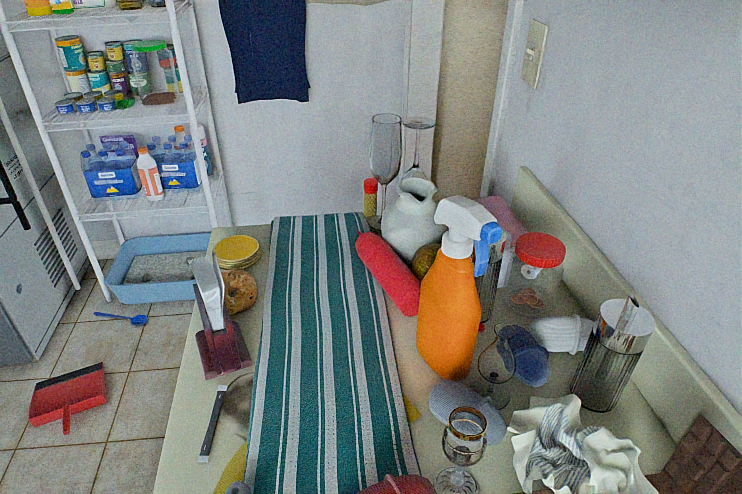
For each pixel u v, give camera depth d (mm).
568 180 822
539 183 914
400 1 1903
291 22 1861
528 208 943
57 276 2034
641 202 638
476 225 512
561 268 831
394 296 746
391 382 641
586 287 756
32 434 1590
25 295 1789
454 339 608
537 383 620
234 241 898
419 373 670
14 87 1795
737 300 494
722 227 507
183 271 2243
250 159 2213
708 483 466
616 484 508
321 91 2074
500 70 1043
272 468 537
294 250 890
